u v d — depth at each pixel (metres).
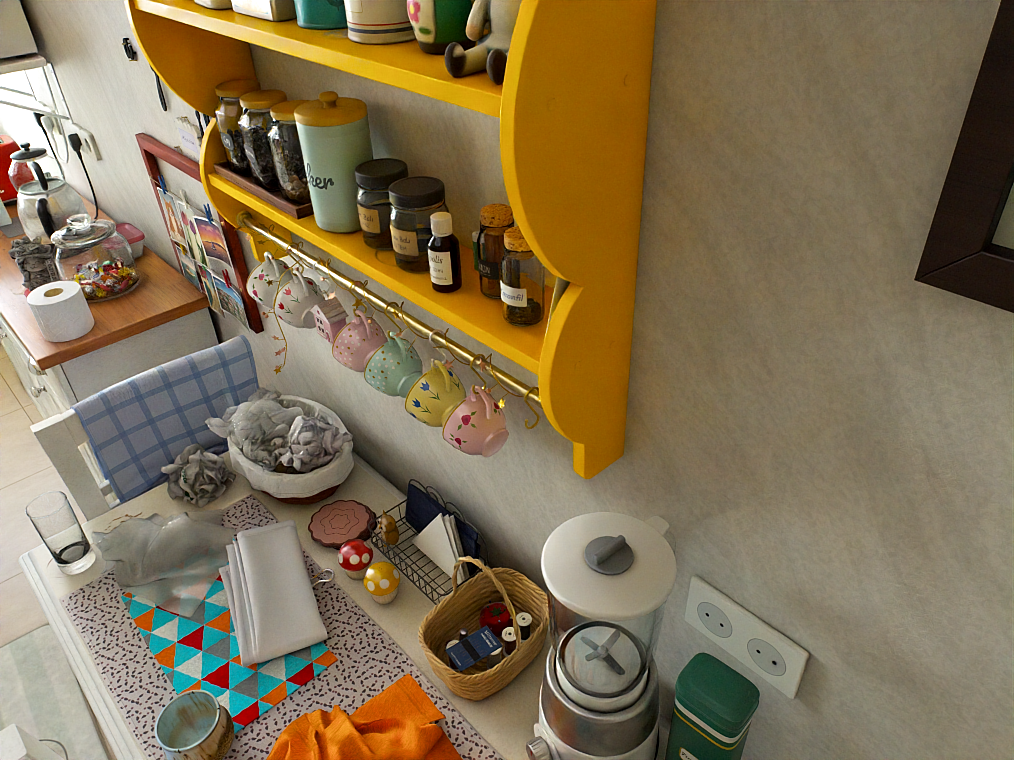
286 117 1.048
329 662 1.182
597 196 0.696
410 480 1.372
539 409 1.042
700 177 0.686
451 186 0.976
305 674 1.167
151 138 1.762
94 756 1.847
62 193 2.106
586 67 0.618
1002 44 0.454
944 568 0.668
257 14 0.898
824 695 0.855
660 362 0.825
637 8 0.629
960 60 0.496
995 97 0.468
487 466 1.226
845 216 0.599
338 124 0.963
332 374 1.563
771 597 0.852
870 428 0.664
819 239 0.624
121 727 1.113
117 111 1.899
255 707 1.125
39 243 1.940
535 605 1.209
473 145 0.908
